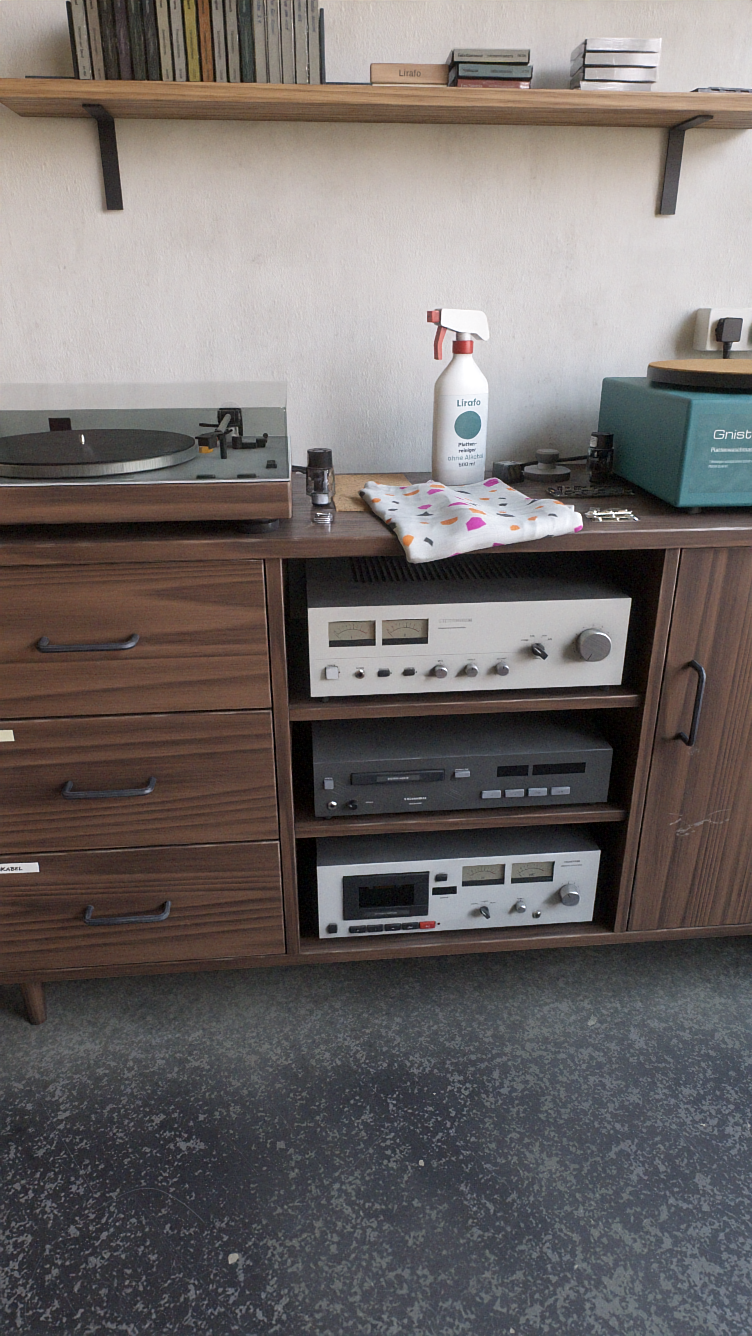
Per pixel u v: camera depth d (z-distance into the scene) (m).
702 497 1.118
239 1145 1.166
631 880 1.296
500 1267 1.018
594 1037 1.337
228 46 1.126
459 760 1.205
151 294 1.337
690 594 1.118
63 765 1.132
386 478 1.358
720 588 1.119
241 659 1.096
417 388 1.430
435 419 1.287
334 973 1.464
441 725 1.290
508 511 1.116
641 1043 1.326
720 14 1.261
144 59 1.127
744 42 1.277
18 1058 1.300
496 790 1.229
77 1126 1.193
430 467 1.484
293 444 1.448
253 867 1.223
